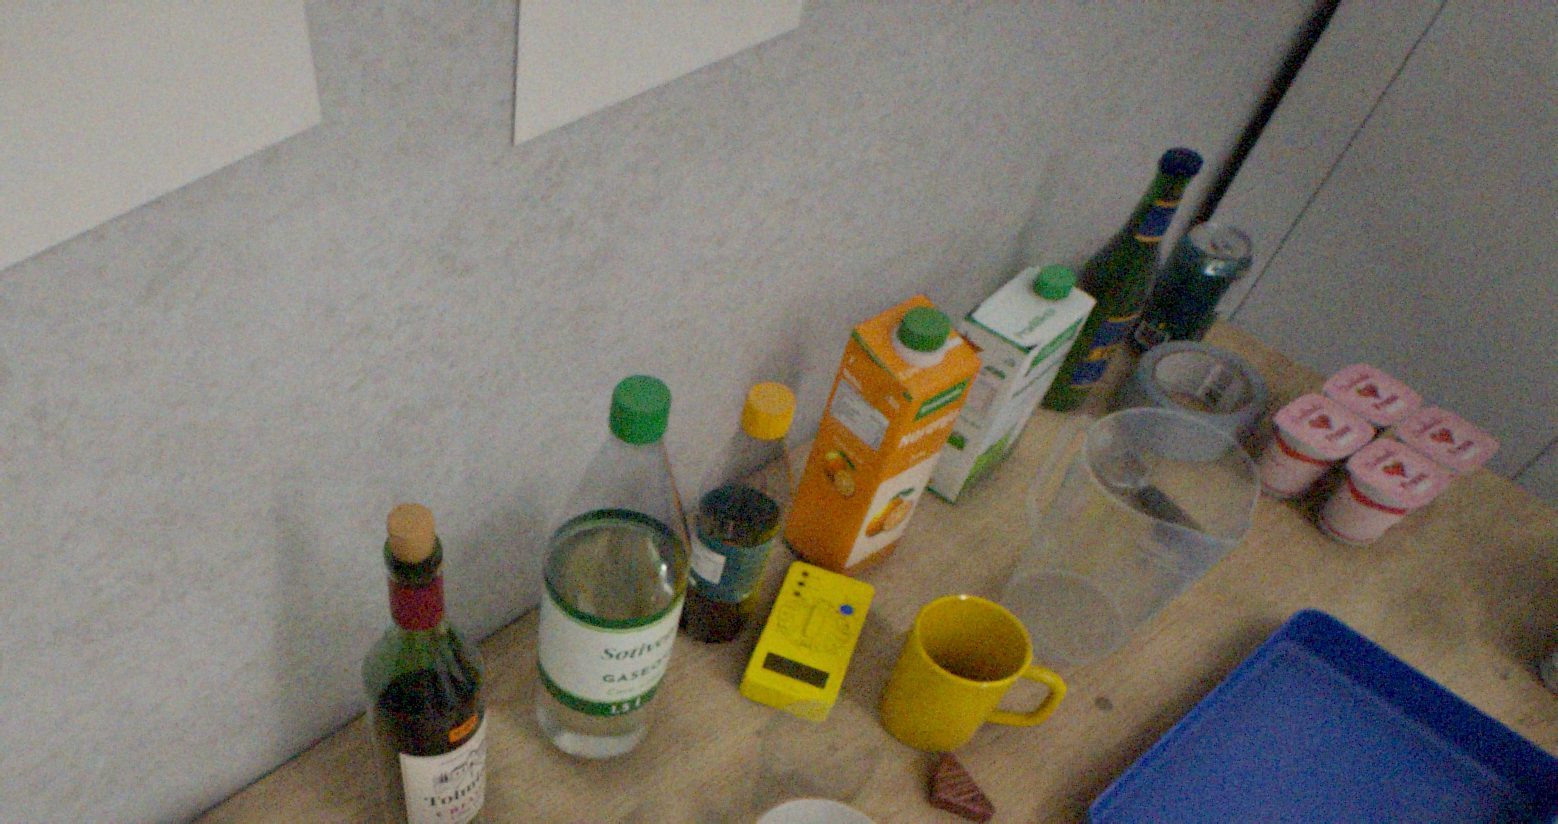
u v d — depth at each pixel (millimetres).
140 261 487
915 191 844
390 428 664
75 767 702
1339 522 933
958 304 1028
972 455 926
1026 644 779
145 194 465
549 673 769
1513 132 985
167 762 759
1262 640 894
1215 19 950
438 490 736
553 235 635
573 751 826
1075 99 897
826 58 675
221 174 482
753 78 647
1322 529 953
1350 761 831
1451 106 1009
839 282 868
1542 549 939
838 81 697
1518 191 1003
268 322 553
